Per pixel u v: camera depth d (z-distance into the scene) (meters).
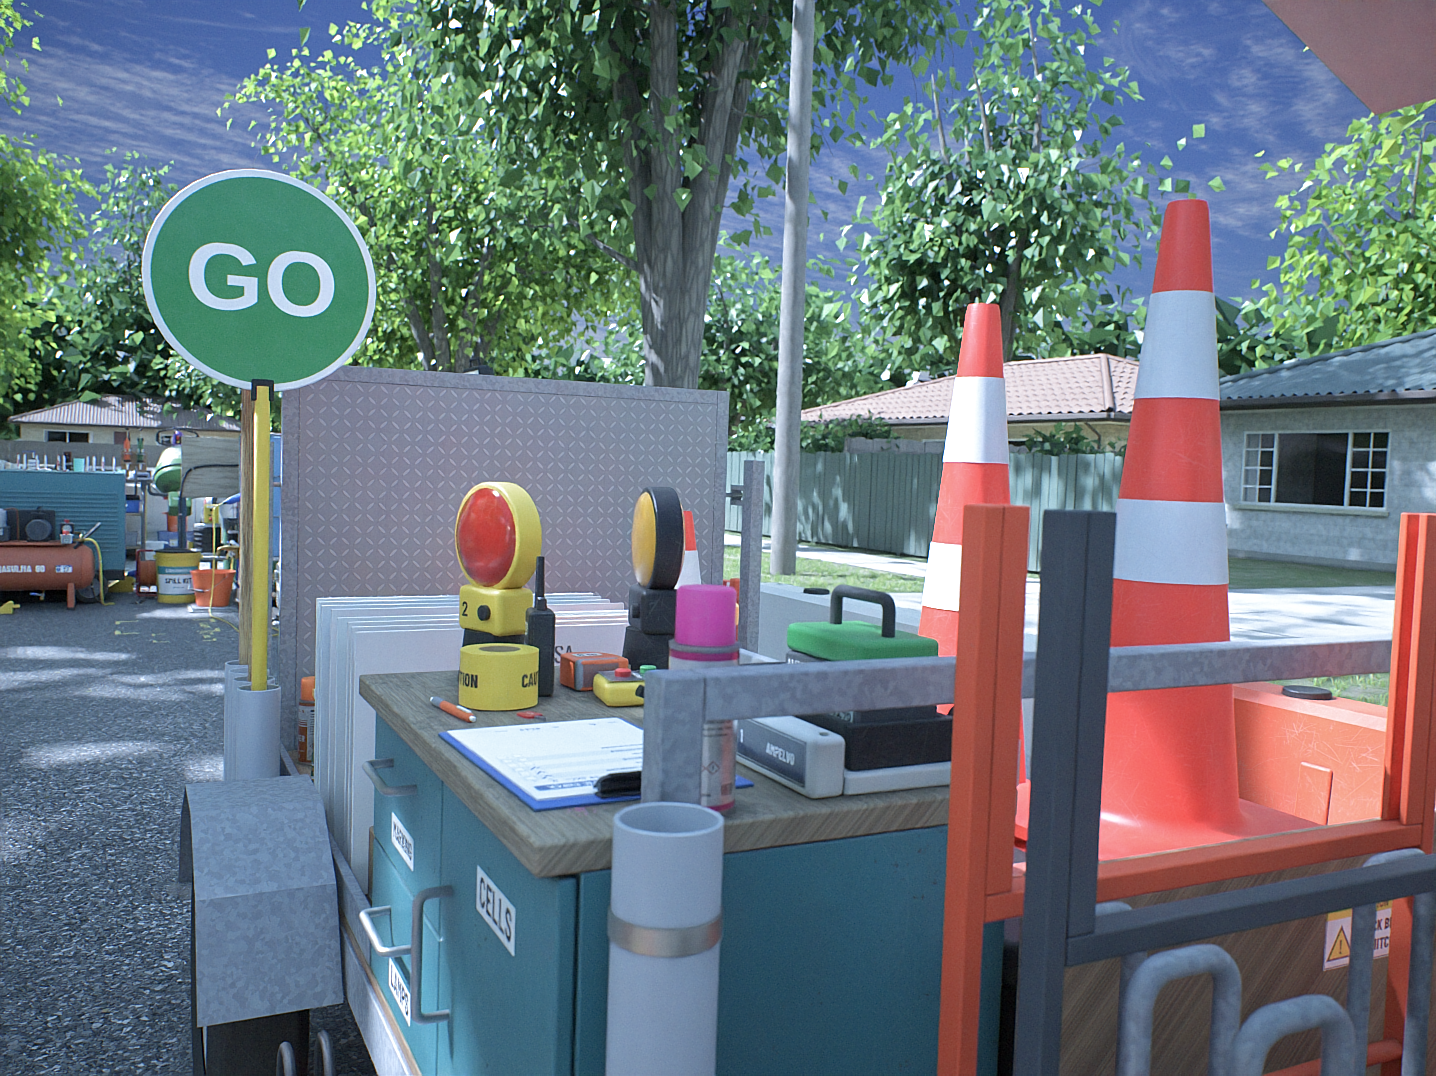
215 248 2.390
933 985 1.170
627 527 3.370
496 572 1.636
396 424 3.060
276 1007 1.809
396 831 1.558
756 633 3.462
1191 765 1.576
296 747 3.001
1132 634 1.610
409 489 3.086
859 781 1.150
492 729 1.356
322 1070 1.810
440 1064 1.340
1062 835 0.931
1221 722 1.595
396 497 3.072
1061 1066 1.212
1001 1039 1.251
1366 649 1.375
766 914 1.077
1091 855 0.947
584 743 1.303
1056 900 0.933
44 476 8.880
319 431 2.975
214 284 2.393
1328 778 2.227
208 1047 1.846
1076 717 0.930
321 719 2.321
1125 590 1.625
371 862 1.976
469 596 1.672
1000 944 1.206
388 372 3.041
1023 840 1.688
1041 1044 0.937
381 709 1.551
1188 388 1.596
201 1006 1.769
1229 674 1.273
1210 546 1.594
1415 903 1.258
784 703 1.024
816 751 1.126
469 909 1.233
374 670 1.994
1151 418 1.618
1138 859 1.145
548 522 3.263
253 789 2.099
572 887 0.991
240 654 2.763
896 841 1.138
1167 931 0.992
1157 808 1.579
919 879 1.153
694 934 0.886
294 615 2.977
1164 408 1.607
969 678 1.017
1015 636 1.025
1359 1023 1.209
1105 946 0.961
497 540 1.627
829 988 1.114
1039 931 0.938
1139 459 1.628
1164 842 1.546
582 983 0.999
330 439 2.989
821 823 1.097
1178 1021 1.285
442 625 2.104
